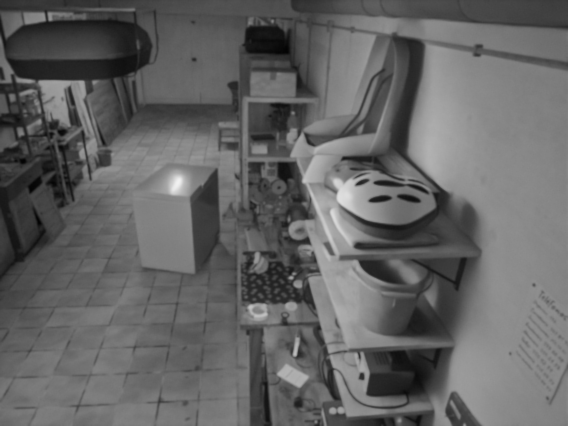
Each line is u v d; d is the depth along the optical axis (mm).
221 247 4519
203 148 7700
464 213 1138
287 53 4594
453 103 1184
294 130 3279
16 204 3970
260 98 2951
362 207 1039
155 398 2737
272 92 2996
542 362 839
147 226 3862
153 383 2847
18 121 4331
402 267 1272
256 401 2426
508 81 939
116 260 4219
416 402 1343
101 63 2376
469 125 1104
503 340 973
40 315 3428
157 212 3773
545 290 830
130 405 2679
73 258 4226
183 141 8068
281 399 1720
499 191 982
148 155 7246
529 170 878
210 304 3640
